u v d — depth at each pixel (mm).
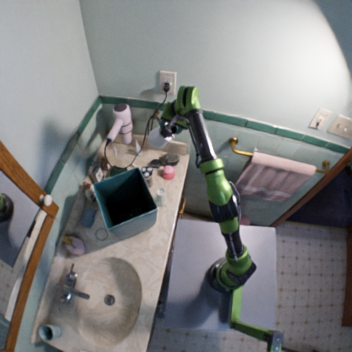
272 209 1596
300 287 1565
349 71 598
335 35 515
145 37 704
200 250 952
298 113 839
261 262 924
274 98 814
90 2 592
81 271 856
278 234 1849
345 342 1212
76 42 677
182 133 1103
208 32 649
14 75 442
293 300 1503
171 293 838
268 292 843
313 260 1701
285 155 1068
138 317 770
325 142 912
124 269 959
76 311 758
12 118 481
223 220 554
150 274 880
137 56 780
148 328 745
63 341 662
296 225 1900
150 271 887
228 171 1296
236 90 830
